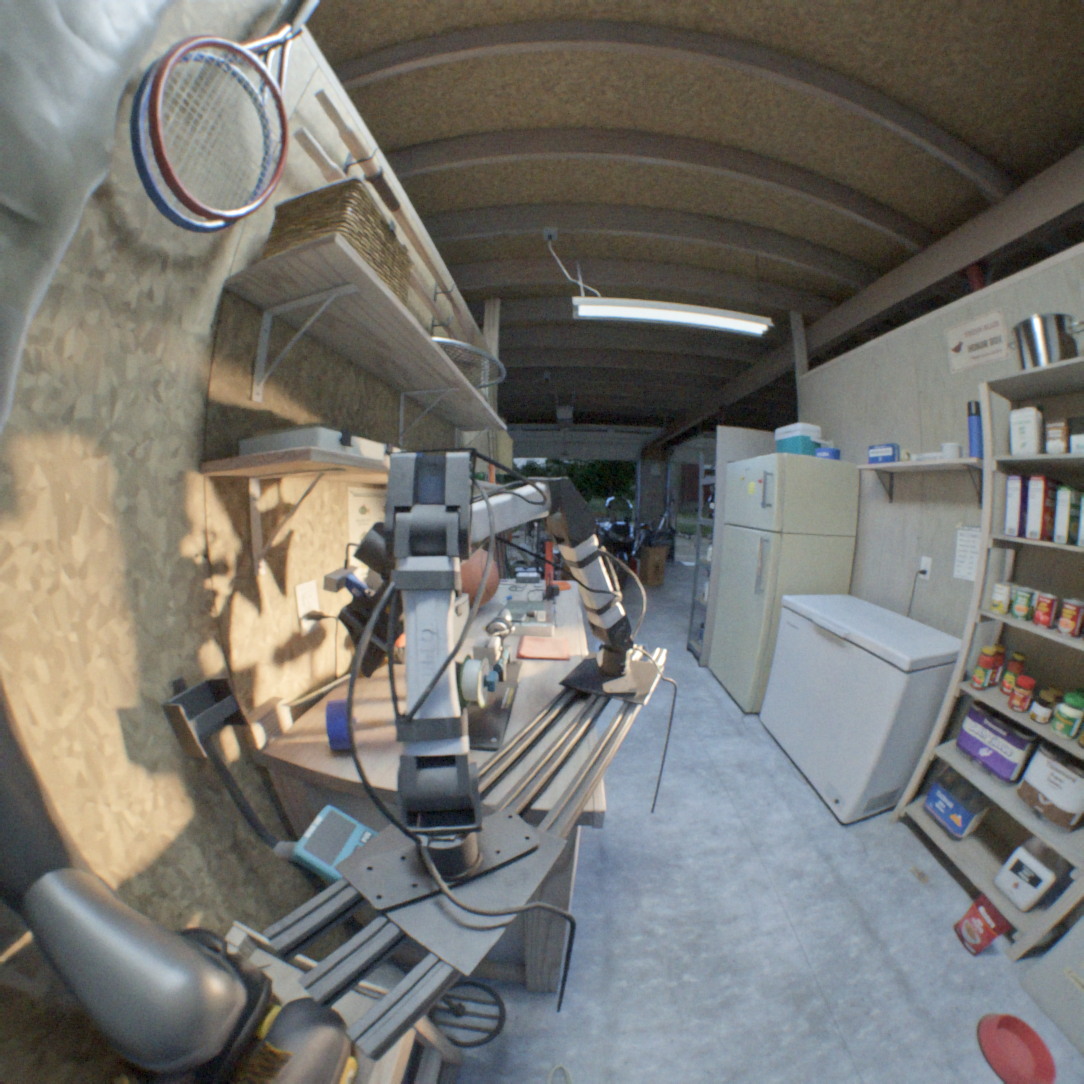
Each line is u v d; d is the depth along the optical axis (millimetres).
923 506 1247
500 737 593
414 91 746
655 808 1343
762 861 960
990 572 830
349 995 266
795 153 888
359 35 401
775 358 3001
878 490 1588
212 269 322
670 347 3417
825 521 1770
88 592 220
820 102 539
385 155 1107
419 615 331
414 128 977
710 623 2669
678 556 8862
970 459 809
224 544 464
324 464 433
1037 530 496
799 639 1585
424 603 335
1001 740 543
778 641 1785
